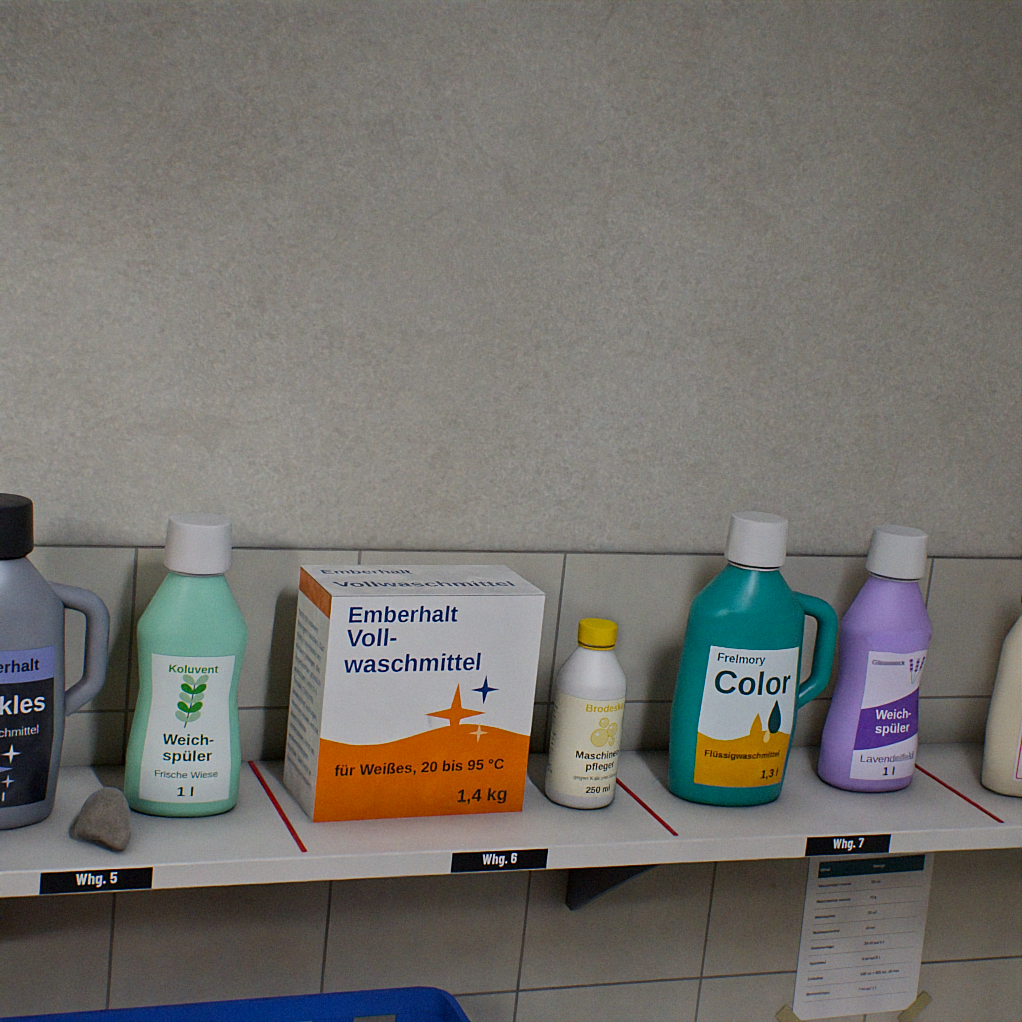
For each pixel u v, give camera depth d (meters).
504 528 1.746
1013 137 1.829
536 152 1.672
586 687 1.640
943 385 1.868
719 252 1.754
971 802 1.786
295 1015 1.696
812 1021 1.987
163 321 1.597
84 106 1.536
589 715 1.644
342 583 1.574
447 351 1.687
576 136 1.681
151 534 1.636
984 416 1.892
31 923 1.676
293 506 1.673
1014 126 1.826
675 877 1.890
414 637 1.572
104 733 1.657
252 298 1.617
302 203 1.613
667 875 1.886
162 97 1.554
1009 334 1.879
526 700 1.625
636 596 1.802
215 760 1.555
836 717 1.782
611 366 1.744
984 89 1.806
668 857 1.620
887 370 1.843
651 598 1.808
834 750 1.781
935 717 1.950
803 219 1.774
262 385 1.638
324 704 1.557
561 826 1.624
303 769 1.606
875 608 1.753
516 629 1.606
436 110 1.633
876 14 1.751
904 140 1.790
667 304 1.748
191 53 1.554
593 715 1.644
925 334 1.847
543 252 1.696
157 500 1.631
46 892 1.441
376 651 1.563
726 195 1.743
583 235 1.705
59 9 1.512
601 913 1.871
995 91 1.810
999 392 1.891
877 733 1.769
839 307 1.809
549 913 1.851
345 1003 1.710
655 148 1.709
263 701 1.700
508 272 1.689
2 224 1.536
